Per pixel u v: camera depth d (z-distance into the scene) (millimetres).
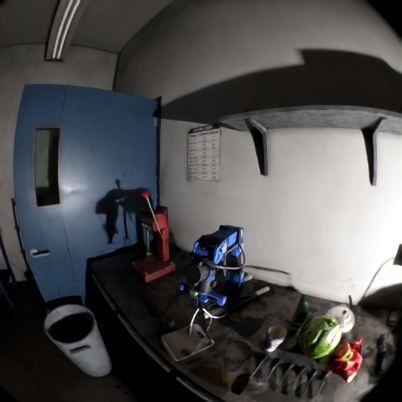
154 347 464
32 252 806
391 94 212
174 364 388
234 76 875
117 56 2201
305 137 658
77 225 1073
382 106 291
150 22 1473
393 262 294
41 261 859
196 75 1088
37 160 1696
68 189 1006
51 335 582
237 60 830
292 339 418
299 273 722
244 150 919
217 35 878
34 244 827
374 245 409
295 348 366
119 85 2127
